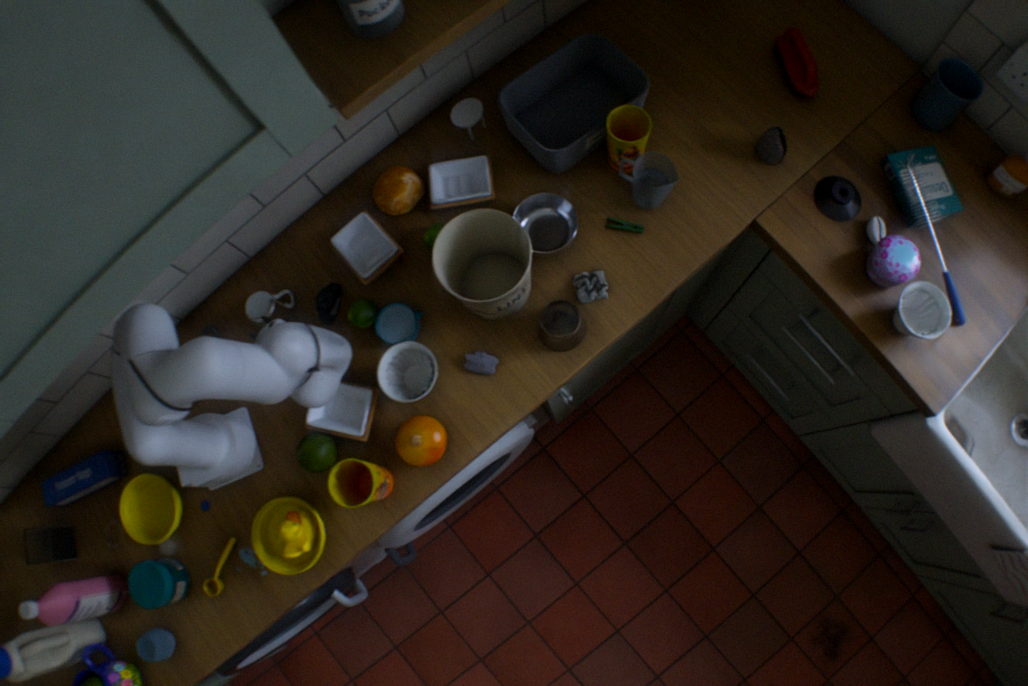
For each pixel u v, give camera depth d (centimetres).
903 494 137.5
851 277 106.6
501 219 99.7
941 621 168.9
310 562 101.5
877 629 171.2
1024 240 104.3
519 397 108.2
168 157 51.8
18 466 110.5
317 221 119.7
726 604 178.7
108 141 45.5
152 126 47.8
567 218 113.7
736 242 128.0
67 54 36.8
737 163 113.5
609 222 113.4
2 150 38.3
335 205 120.0
